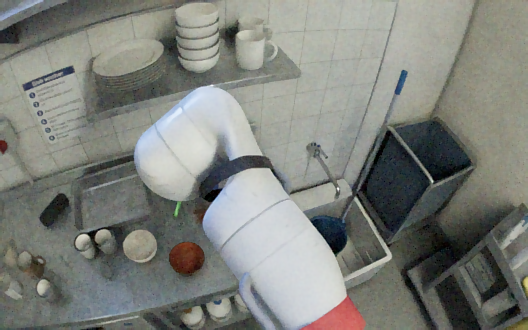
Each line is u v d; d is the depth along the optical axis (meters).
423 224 1.943
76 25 0.731
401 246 1.988
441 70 1.511
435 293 1.587
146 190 1.060
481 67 1.307
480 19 1.174
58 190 1.110
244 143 0.228
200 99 0.239
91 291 0.862
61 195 1.054
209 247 1.006
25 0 0.475
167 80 0.791
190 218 1.073
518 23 0.928
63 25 0.708
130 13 0.781
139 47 0.801
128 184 1.151
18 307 0.763
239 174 0.219
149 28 0.845
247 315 1.561
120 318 0.873
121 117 1.056
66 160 1.083
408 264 1.896
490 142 1.397
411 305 1.699
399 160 1.627
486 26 1.154
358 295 1.764
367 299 1.744
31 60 0.725
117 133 1.101
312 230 0.216
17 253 0.880
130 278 0.911
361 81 1.361
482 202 1.542
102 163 1.142
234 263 0.211
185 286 0.912
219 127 0.231
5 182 1.000
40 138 0.952
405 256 1.937
